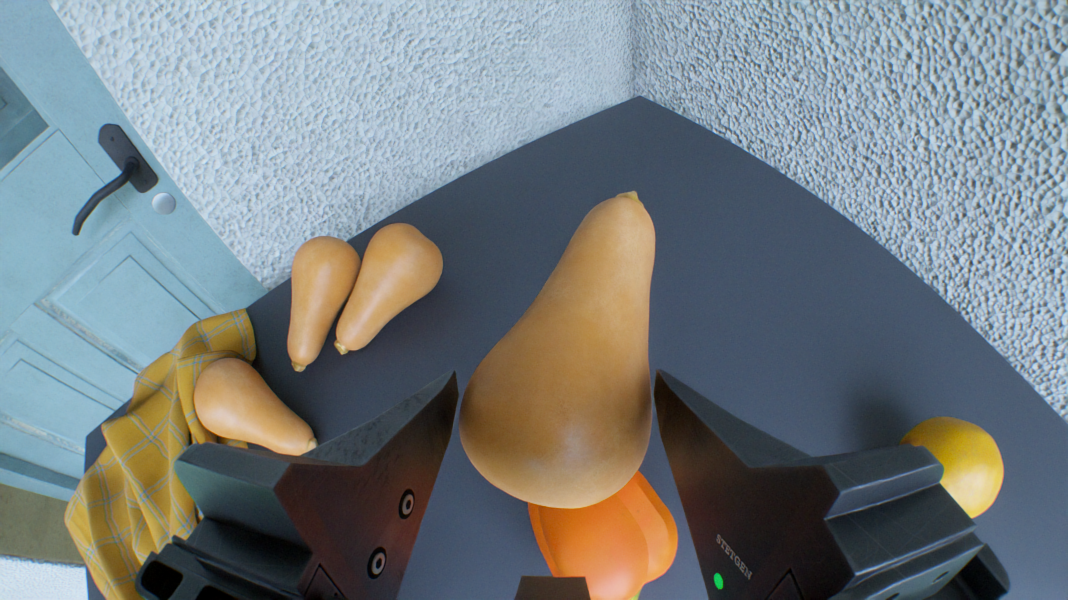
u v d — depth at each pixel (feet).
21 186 0.814
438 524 0.745
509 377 0.356
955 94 0.649
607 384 0.345
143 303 1.594
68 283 1.217
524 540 0.711
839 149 1.147
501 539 0.717
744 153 1.372
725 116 1.551
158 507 0.694
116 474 0.780
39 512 1.280
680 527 0.685
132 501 0.683
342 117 1.205
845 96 1.005
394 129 1.366
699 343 0.930
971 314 0.882
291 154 1.170
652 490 0.576
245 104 0.951
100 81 0.830
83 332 1.378
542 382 0.340
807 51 1.030
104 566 0.541
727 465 0.237
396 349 1.020
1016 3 0.372
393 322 1.074
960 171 0.747
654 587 0.619
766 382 0.840
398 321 1.074
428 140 1.491
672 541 0.519
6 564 0.885
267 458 0.166
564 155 1.445
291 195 1.267
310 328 0.967
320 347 1.002
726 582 0.217
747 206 1.194
